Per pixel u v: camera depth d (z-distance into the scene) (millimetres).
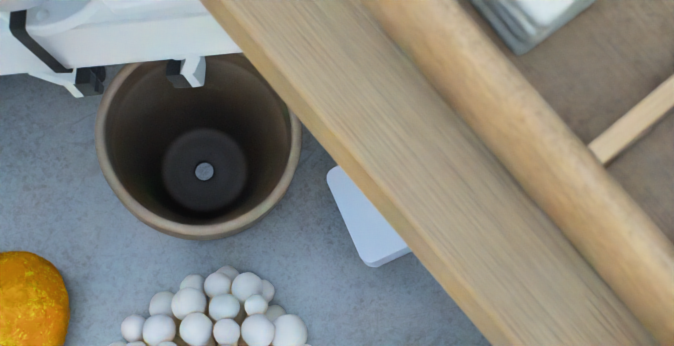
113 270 890
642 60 405
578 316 400
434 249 403
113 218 898
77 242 893
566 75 403
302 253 897
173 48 700
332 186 846
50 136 908
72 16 658
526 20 383
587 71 404
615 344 398
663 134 400
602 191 362
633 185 396
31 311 811
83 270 890
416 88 413
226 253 895
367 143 409
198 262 893
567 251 404
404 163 408
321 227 902
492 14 400
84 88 762
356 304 891
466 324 891
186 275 891
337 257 897
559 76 403
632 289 384
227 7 418
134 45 699
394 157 408
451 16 371
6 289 815
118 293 887
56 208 898
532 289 401
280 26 416
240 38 430
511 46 399
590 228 379
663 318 379
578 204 374
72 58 713
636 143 399
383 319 890
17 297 811
